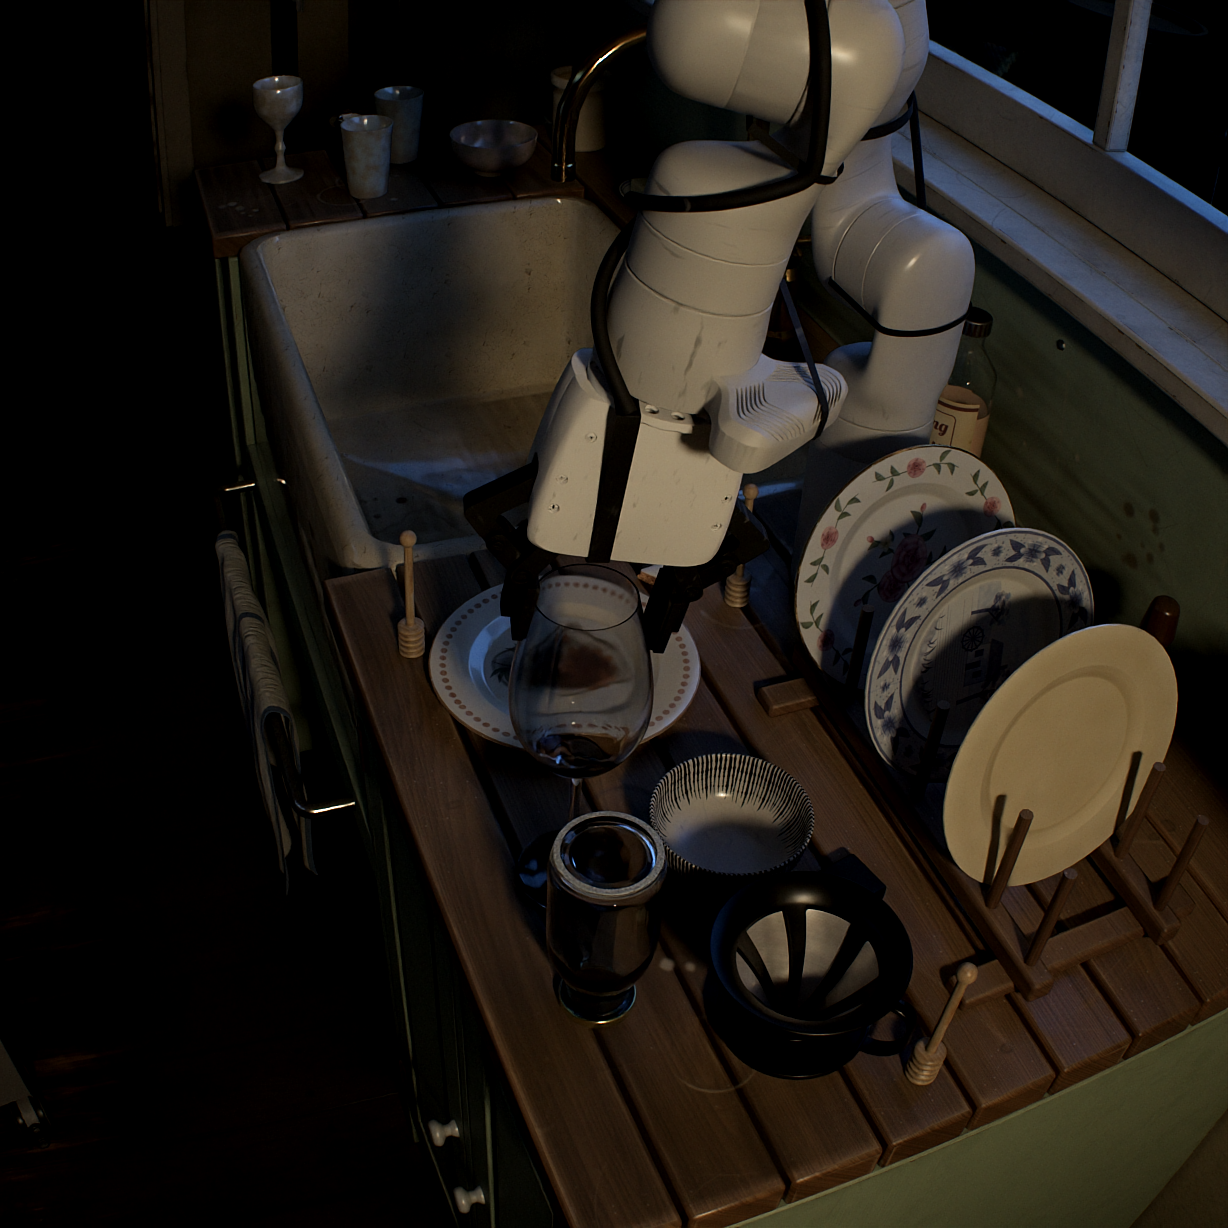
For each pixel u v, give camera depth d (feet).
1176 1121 3.160
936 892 2.892
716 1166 2.334
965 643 2.887
